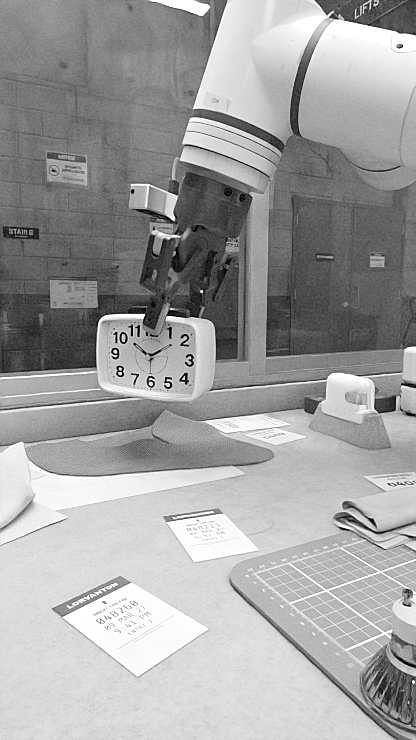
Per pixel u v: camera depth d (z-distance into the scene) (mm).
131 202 550
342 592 343
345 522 451
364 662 277
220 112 483
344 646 290
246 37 466
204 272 571
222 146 488
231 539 423
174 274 539
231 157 490
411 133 432
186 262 538
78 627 310
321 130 476
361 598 336
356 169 584
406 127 431
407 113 425
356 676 267
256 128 485
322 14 468
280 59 457
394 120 433
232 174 497
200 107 498
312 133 487
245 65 470
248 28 464
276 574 364
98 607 330
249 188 535
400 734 232
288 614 319
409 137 435
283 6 455
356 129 455
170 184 586
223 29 483
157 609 328
